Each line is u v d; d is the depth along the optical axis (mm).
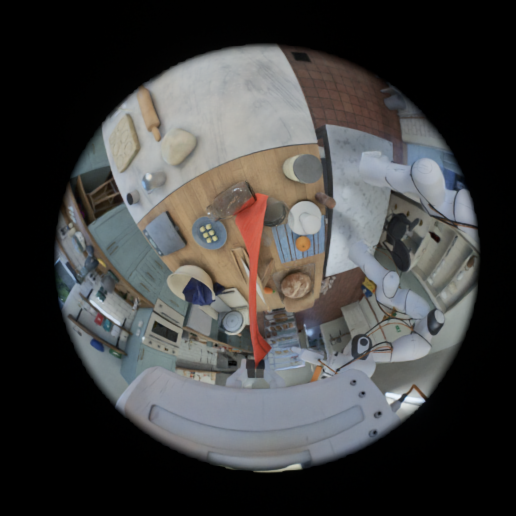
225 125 228
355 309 3348
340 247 647
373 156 267
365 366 190
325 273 794
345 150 303
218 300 776
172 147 199
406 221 683
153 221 383
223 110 183
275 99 168
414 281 1044
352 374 55
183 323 1516
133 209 335
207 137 246
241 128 245
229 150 296
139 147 162
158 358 745
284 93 147
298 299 780
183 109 134
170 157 224
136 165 212
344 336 4026
